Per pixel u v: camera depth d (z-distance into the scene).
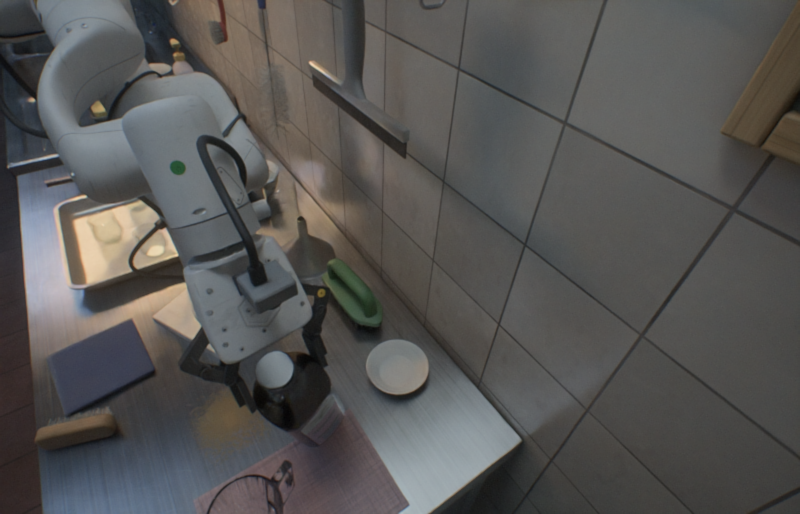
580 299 0.452
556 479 0.618
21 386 1.613
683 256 0.344
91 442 0.624
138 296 0.826
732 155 0.290
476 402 0.692
